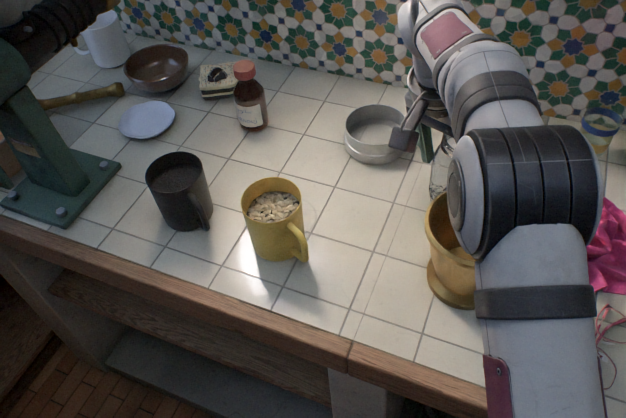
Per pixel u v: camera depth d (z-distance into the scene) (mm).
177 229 806
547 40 836
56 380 1490
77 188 857
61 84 1095
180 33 1145
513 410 248
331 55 1026
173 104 1026
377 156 864
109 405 1432
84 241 812
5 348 1442
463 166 274
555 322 246
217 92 1004
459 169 277
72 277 1206
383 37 951
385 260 753
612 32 788
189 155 793
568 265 251
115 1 860
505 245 258
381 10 914
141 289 777
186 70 1038
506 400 251
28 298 1233
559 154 258
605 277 705
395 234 782
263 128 961
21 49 724
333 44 1005
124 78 1095
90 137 976
